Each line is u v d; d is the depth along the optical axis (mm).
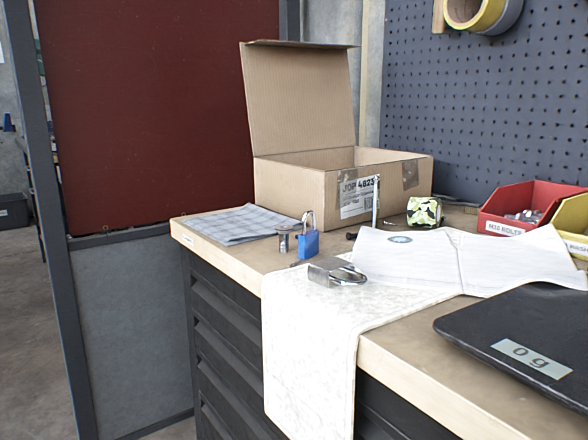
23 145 2581
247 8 1300
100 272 1237
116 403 1353
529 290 527
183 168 1302
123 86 1162
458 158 1016
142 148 1225
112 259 1247
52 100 1081
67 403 1803
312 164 1072
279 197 921
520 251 689
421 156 973
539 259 658
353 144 1134
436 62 1021
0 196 4284
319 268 586
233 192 1412
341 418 521
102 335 1281
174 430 1650
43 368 2034
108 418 1349
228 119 1346
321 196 808
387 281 589
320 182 803
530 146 879
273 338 625
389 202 906
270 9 1341
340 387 512
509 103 899
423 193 962
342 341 495
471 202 1008
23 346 2214
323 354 529
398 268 632
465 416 381
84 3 1072
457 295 567
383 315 511
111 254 1243
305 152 1053
